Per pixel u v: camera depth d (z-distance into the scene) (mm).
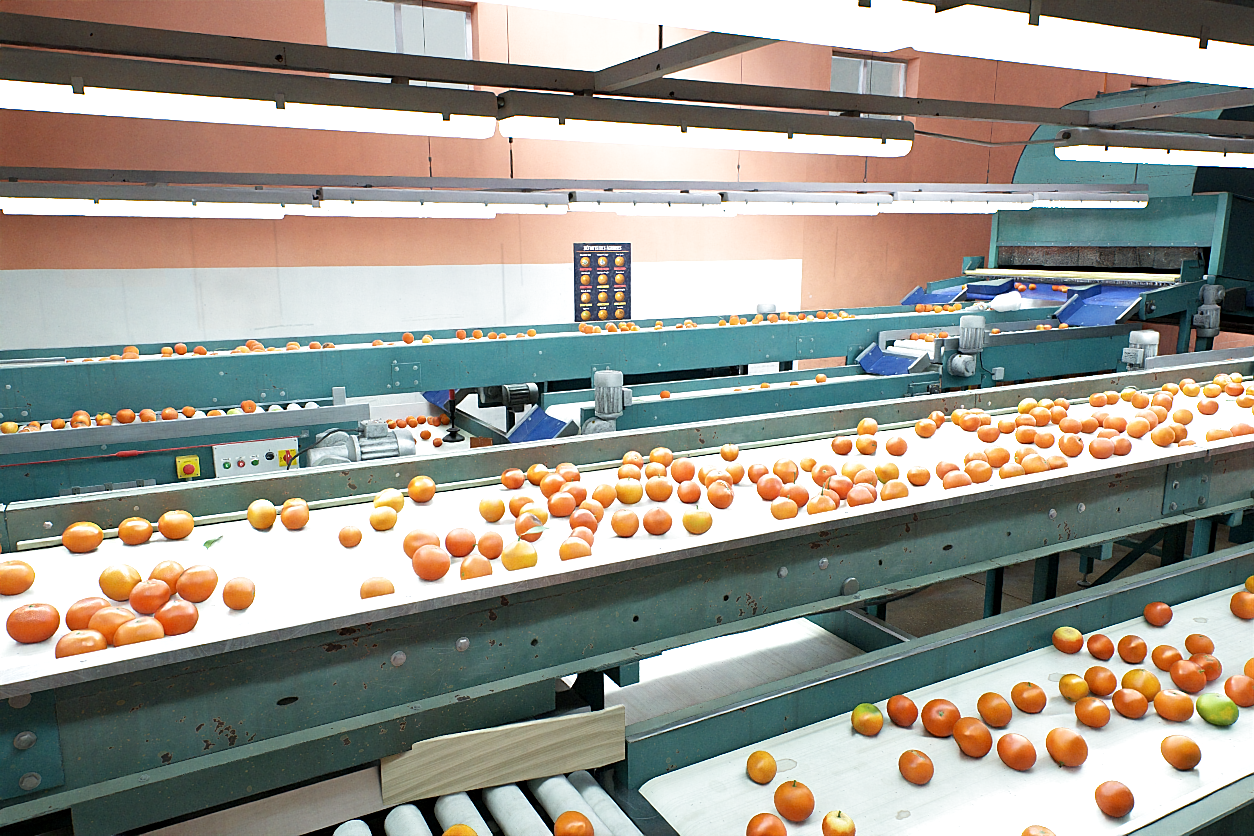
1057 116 2879
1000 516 1994
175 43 1700
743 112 2292
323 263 6398
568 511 1841
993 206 5772
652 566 1567
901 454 2360
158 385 3847
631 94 2162
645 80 1978
